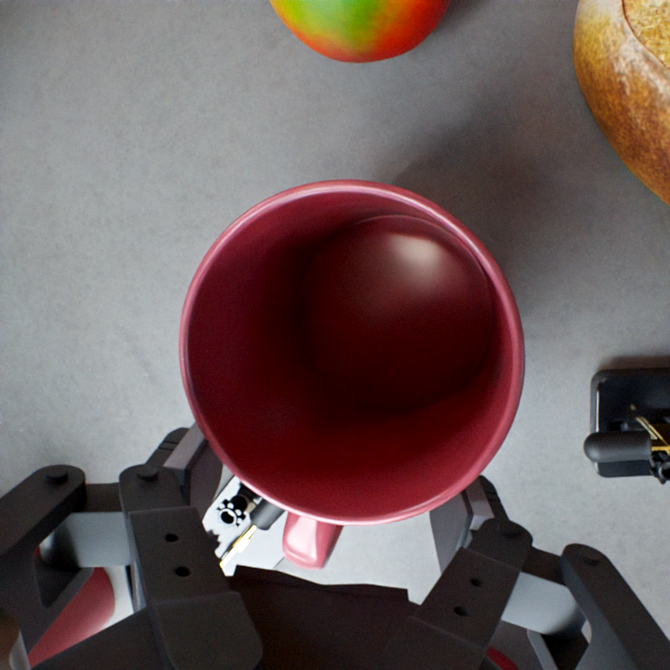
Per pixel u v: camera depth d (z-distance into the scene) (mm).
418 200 101
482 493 135
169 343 226
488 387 157
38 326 232
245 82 174
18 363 242
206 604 70
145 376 234
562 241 183
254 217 108
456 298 196
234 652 64
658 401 191
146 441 249
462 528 126
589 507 226
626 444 177
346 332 208
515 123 168
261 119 180
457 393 201
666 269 180
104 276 216
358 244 193
